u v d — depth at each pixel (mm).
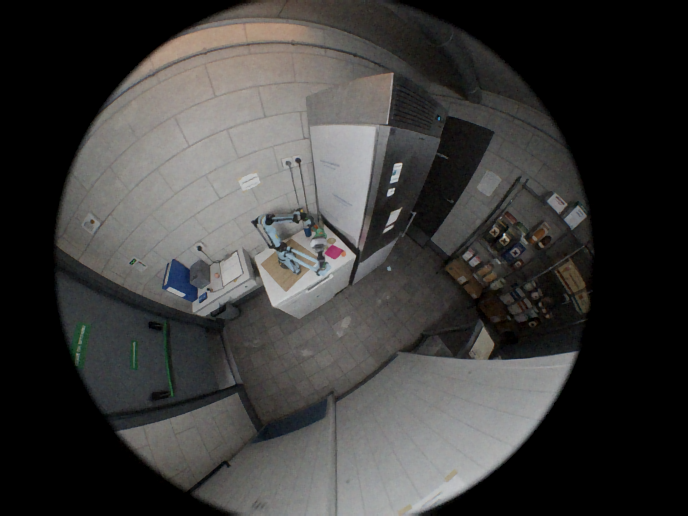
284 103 479
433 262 1890
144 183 304
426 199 1567
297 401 1016
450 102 533
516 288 643
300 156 800
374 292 1722
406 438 231
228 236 966
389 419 407
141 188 304
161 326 633
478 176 827
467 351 494
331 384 1126
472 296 1293
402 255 2024
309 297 1169
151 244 522
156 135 207
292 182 972
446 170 1070
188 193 549
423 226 1855
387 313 1541
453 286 1599
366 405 661
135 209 330
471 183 953
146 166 263
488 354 420
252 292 1712
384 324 1467
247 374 1181
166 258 669
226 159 571
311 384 1136
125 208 271
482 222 1040
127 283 419
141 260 497
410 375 689
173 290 614
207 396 602
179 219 601
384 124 325
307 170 958
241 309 1693
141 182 287
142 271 527
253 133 545
